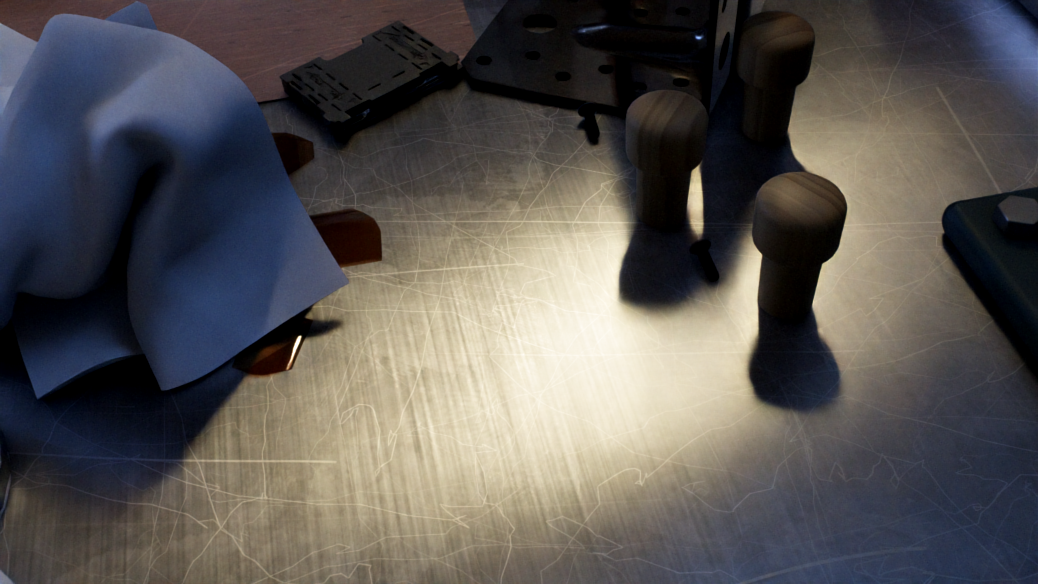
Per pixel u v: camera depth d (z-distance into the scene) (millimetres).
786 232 336
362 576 307
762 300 367
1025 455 326
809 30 402
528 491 324
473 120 446
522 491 324
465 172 424
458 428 341
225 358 362
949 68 457
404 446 337
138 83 324
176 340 356
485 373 355
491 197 413
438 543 314
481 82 458
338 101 445
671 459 330
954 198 403
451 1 505
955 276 376
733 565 305
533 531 315
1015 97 442
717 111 443
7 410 353
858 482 322
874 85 451
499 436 338
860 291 373
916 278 376
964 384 345
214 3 512
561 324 368
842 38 474
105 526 322
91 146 323
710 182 414
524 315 372
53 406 353
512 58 467
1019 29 474
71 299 383
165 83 324
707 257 380
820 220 334
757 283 378
